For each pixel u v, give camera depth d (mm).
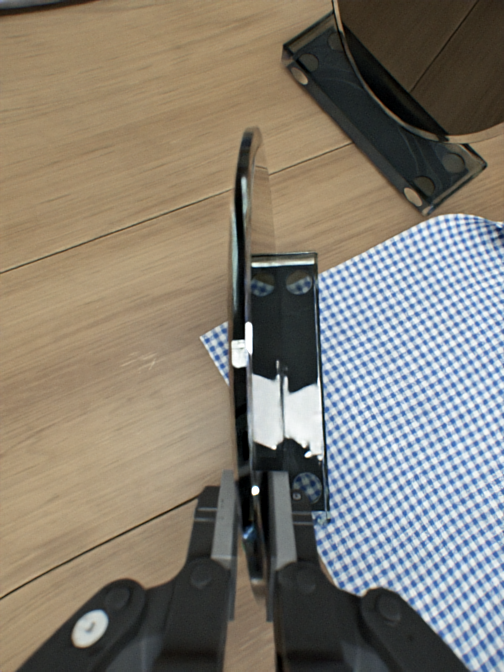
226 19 396
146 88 375
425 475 314
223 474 137
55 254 337
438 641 91
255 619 287
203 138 367
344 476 310
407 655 88
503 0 252
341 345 333
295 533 121
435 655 89
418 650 89
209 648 86
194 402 317
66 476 300
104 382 316
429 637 91
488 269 355
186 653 85
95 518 295
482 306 347
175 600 95
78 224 343
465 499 312
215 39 390
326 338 333
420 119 334
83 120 364
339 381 323
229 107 376
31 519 293
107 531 294
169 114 370
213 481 305
